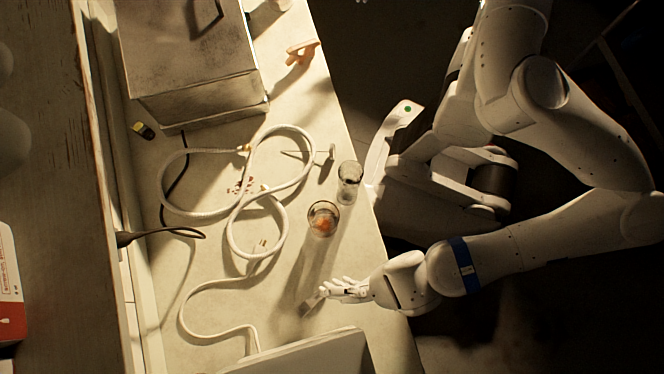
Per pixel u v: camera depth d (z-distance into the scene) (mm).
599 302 1886
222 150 1132
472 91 925
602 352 1829
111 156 1053
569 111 599
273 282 1054
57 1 504
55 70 480
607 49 1658
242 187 1104
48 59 483
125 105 1179
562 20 2287
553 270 1920
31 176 445
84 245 427
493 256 681
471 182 1763
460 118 1021
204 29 982
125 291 932
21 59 483
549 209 1998
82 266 421
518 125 638
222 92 1007
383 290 760
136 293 965
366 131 2091
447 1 2308
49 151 453
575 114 600
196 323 1025
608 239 655
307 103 1190
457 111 996
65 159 451
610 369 1811
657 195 625
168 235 1082
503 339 1836
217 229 1088
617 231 648
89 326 406
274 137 1161
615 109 1979
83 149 455
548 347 1830
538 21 625
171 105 998
